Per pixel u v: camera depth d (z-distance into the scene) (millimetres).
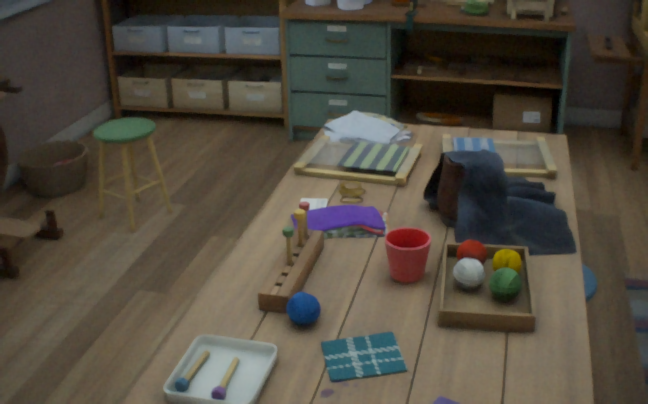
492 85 4855
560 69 4482
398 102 4769
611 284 3098
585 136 4685
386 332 1561
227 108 5026
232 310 1658
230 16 5090
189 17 5159
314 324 1604
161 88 5016
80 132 4850
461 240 1906
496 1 4551
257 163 4385
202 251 3449
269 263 1842
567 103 4834
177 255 3421
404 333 1566
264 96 4878
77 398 2513
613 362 2621
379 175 2311
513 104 4440
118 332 2872
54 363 2691
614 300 2987
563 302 1650
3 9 4005
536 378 1414
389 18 4184
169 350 1526
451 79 4321
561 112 4209
